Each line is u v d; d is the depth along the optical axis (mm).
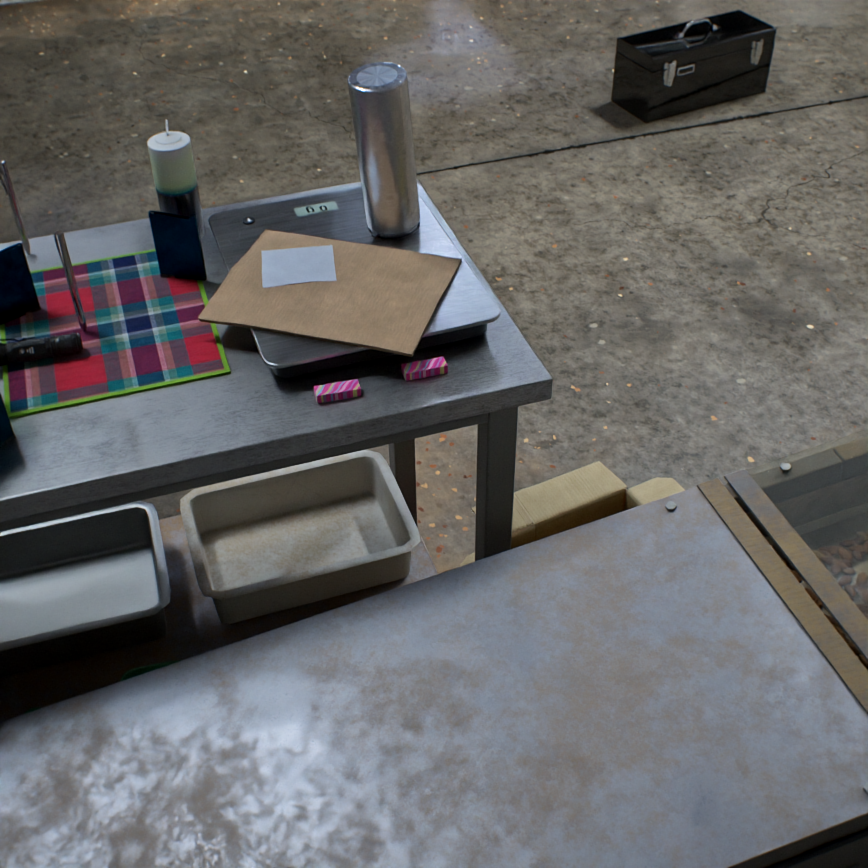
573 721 1189
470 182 3477
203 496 1882
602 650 1250
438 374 1329
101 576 1854
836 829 1088
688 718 1173
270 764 1201
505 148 3646
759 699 1178
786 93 3912
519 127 3760
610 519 1390
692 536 1353
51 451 1242
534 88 3993
